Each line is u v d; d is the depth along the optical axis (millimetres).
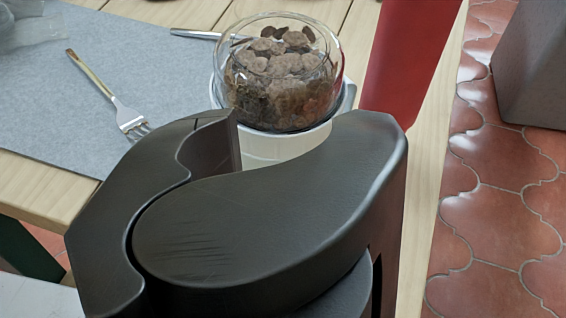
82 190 398
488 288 1221
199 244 91
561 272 1256
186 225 97
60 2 560
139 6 567
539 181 1449
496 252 1288
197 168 151
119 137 430
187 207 104
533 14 1447
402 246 373
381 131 142
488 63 1795
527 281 1237
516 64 1523
